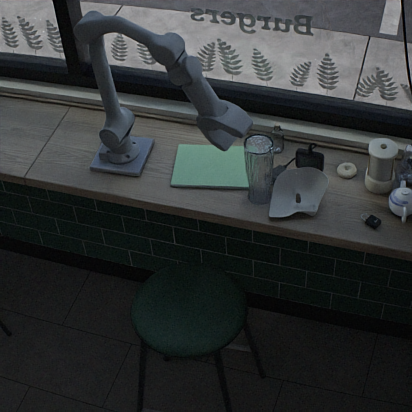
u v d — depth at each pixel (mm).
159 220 2846
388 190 2124
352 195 2141
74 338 3027
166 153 2351
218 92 2399
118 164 2319
